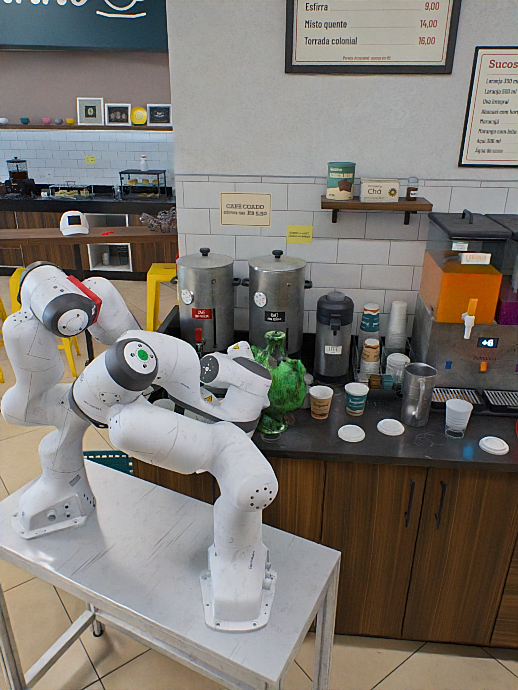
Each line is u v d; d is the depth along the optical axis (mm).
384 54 1819
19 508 1454
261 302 1953
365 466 1663
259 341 2026
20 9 3170
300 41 1826
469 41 1790
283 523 1782
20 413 1341
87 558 1360
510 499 1664
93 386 1002
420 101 1874
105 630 2085
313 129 1940
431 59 1813
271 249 2121
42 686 1881
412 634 1931
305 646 2030
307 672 1936
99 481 1641
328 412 1816
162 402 1766
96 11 3232
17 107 6243
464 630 1900
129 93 6075
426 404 1738
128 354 975
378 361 2046
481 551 1754
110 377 978
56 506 1439
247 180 2024
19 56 6025
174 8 1828
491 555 1757
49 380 1276
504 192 1960
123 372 965
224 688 1880
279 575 1315
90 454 2435
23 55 6017
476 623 1882
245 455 1110
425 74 1839
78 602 2202
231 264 1983
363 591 1870
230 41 1853
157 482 1761
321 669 1536
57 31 3241
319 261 2123
